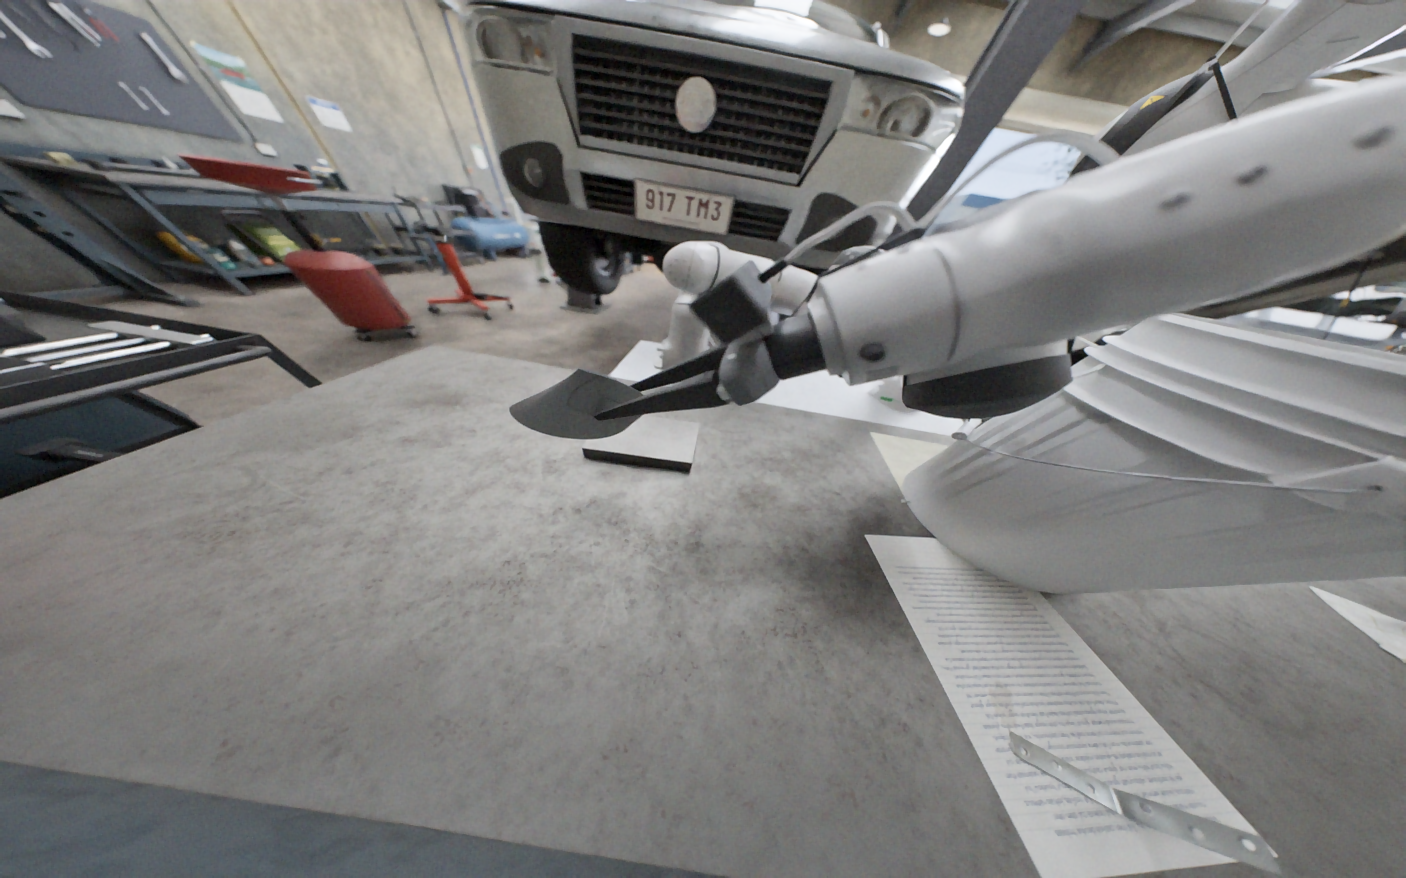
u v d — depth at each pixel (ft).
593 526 1.118
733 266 1.833
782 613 0.962
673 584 0.986
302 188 4.911
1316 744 0.881
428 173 13.057
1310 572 0.688
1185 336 0.721
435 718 0.669
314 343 6.506
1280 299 7.229
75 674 0.644
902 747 0.743
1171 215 0.303
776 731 0.733
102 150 6.670
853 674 0.854
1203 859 0.664
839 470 1.609
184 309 6.882
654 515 1.198
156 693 0.639
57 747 0.568
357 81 10.161
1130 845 0.665
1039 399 0.646
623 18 2.532
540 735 0.671
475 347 7.457
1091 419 0.850
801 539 1.207
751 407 2.029
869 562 1.166
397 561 0.921
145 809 0.495
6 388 1.386
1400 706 1.010
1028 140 0.412
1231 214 0.290
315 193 8.539
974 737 0.778
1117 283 0.341
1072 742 0.800
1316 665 1.087
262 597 0.800
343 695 0.677
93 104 6.425
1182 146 0.312
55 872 0.381
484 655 0.769
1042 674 0.926
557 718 0.696
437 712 0.676
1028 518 1.002
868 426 2.052
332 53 9.451
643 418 1.594
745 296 0.381
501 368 1.965
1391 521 0.546
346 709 0.660
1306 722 0.926
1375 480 0.524
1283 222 0.285
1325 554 0.638
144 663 0.672
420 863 0.480
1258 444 0.620
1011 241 0.369
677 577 1.007
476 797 0.591
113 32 6.406
